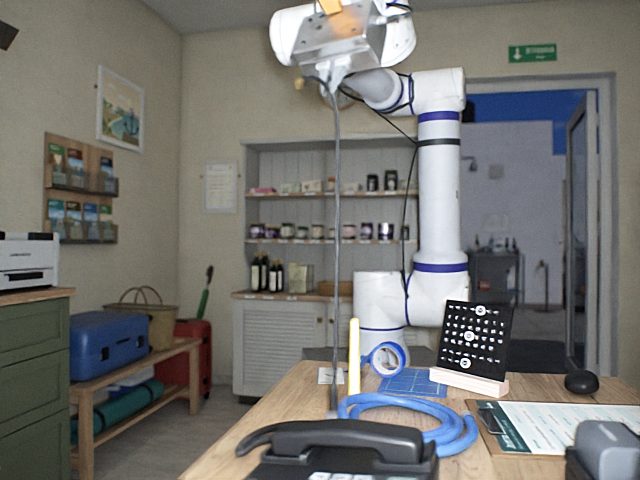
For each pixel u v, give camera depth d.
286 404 0.807
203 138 3.318
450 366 0.938
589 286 2.926
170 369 2.803
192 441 2.318
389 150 3.014
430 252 1.282
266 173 3.195
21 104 1.986
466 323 0.940
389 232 2.797
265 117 3.218
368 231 2.820
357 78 0.995
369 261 3.032
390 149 3.012
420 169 1.298
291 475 0.499
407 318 1.316
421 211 1.305
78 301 2.348
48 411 1.602
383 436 0.500
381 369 0.988
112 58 2.591
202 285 3.303
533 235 7.096
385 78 1.126
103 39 2.511
